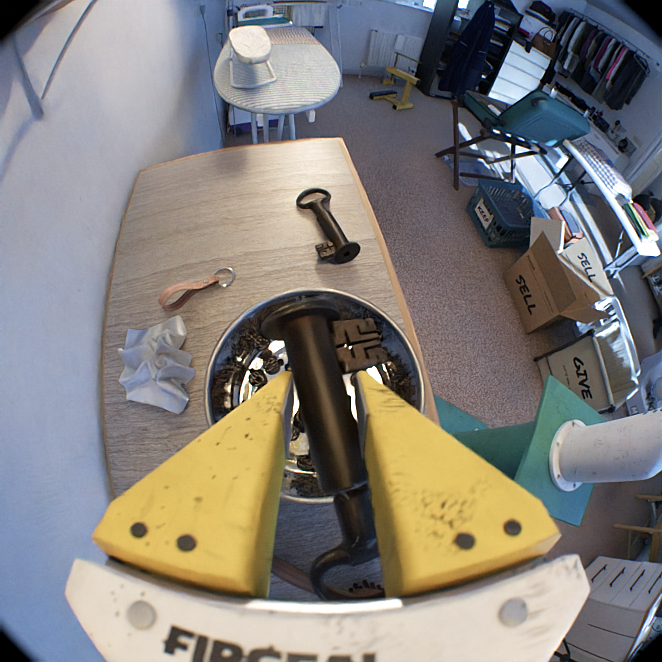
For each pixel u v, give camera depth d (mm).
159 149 562
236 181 427
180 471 64
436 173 1704
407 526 51
